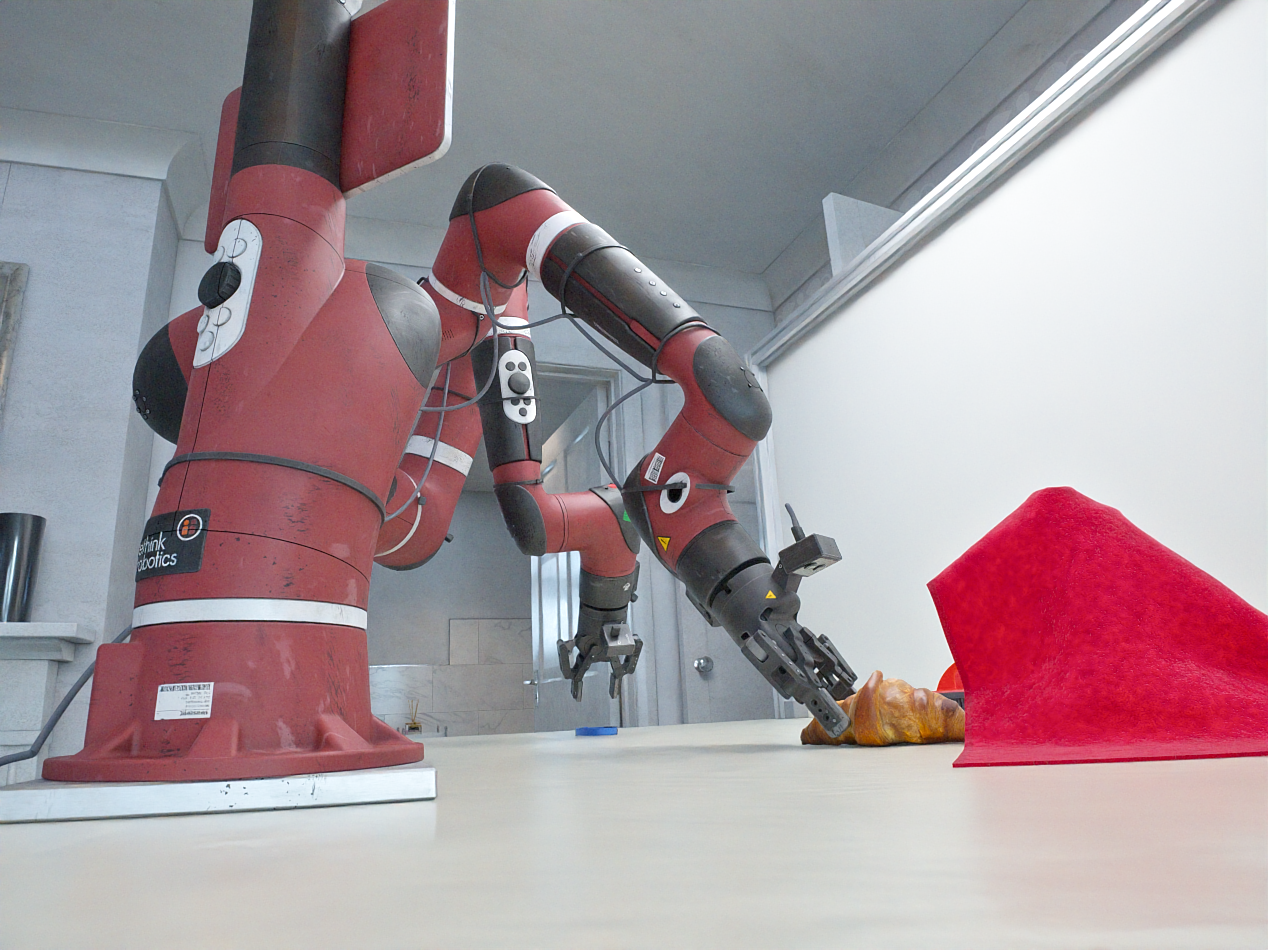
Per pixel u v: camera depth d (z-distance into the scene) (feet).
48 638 5.538
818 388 5.808
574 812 1.137
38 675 5.592
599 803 1.232
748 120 7.229
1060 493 1.956
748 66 6.594
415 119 1.847
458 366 4.372
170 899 0.651
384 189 7.939
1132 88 3.482
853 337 5.430
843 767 1.627
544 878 0.697
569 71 6.564
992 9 6.083
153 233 6.937
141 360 2.166
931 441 4.657
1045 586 1.900
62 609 5.963
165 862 0.828
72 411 6.349
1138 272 3.437
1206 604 1.699
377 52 1.969
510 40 6.218
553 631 10.644
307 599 1.523
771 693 8.408
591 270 2.854
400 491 3.696
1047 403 3.881
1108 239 3.586
